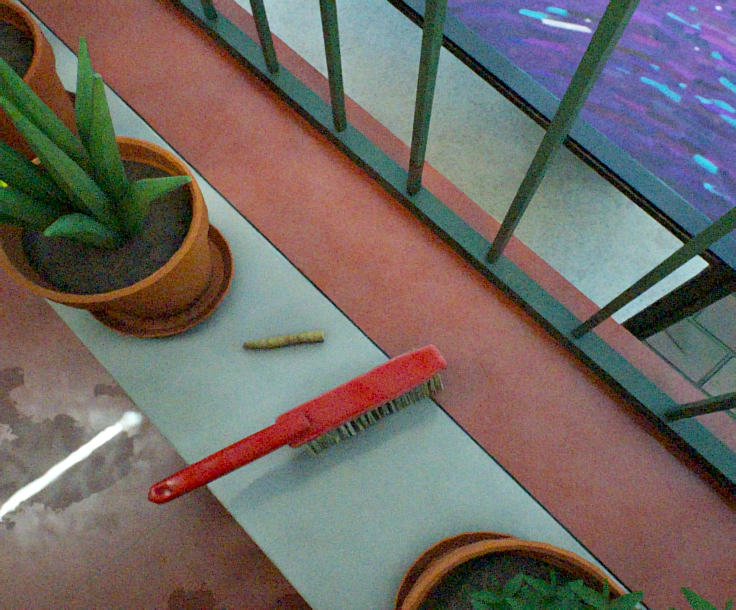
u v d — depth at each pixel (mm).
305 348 616
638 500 565
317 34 1404
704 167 524
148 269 502
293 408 539
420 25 654
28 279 482
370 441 585
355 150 665
